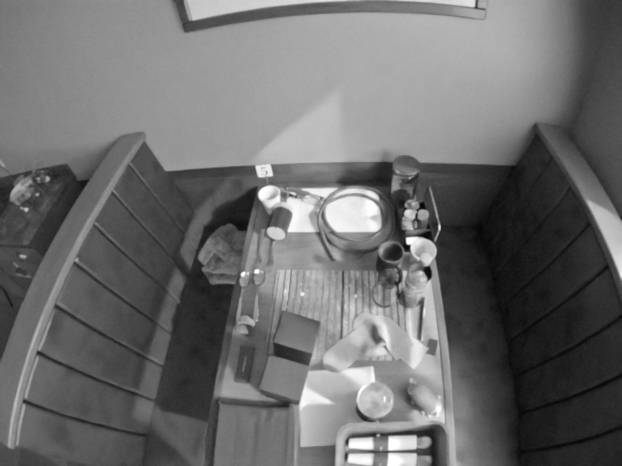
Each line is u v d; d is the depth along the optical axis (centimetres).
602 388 52.0
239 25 80.8
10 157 127.0
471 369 102.6
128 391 95.2
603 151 74.7
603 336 57.2
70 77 92.9
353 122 106.1
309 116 105.8
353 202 119.7
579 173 75.4
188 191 141.9
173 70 93.3
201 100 102.8
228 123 110.5
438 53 81.6
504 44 74.3
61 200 129.1
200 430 100.0
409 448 65.2
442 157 113.5
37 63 85.7
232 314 97.0
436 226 145.1
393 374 80.0
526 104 88.8
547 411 72.1
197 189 140.1
